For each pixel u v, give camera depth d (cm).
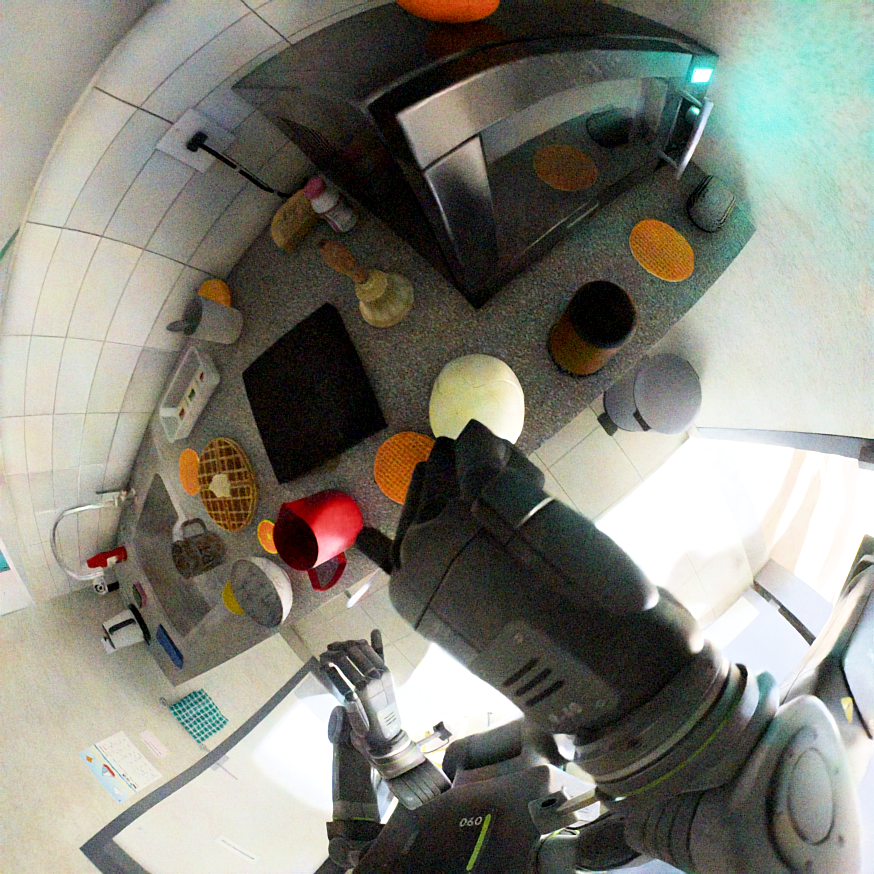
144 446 60.3
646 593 6.3
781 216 13.0
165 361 51.4
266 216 43.3
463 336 37.1
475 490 8.6
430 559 8.8
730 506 96.2
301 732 123.4
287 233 39.5
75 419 36.7
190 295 44.8
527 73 7.8
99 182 11.1
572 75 8.0
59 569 46.9
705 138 16.0
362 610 149.1
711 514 99.6
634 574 6.6
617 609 6.3
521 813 15.0
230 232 40.7
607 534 7.6
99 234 19.0
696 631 5.5
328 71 9.4
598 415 113.6
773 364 38.5
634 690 5.1
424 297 38.1
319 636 159.6
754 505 91.2
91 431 43.2
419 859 10.2
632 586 6.4
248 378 43.8
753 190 15.6
